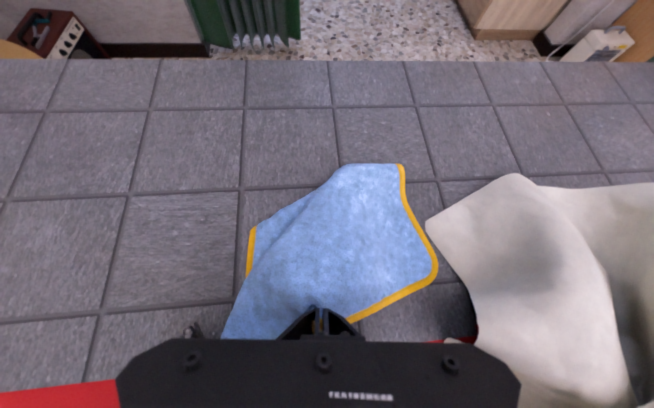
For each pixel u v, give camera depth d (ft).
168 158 0.742
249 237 0.661
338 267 0.521
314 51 4.744
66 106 0.786
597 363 0.426
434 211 0.740
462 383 0.222
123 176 0.709
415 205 0.743
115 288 0.597
